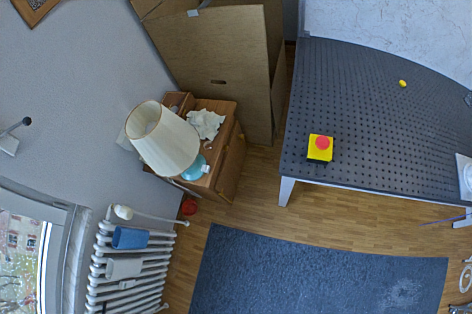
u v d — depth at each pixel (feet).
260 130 3.916
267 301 3.296
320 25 2.327
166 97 2.750
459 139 1.577
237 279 3.550
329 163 1.794
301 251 3.578
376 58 2.230
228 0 2.761
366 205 3.683
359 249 3.383
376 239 3.378
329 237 3.596
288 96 4.985
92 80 1.581
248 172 4.374
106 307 1.695
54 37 0.930
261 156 4.468
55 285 1.283
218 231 3.975
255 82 2.636
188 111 2.753
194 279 3.662
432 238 3.025
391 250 3.211
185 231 4.083
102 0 1.246
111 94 1.910
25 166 0.971
